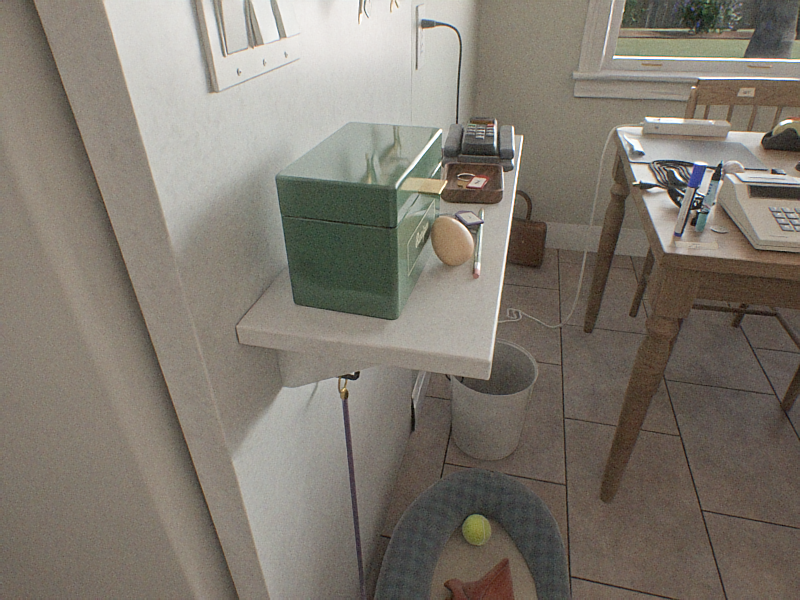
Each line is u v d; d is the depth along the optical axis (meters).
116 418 0.436
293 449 0.647
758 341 1.920
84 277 0.371
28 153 0.320
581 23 2.035
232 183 0.439
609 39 2.094
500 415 1.360
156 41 0.332
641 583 1.185
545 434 1.554
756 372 1.778
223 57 0.396
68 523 0.561
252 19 0.424
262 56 0.452
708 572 1.206
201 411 0.464
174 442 0.500
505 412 1.356
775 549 1.251
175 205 0.369
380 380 1.083
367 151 0.473
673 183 1.111
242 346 0.488
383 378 1.109
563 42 2.083
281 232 0.541
